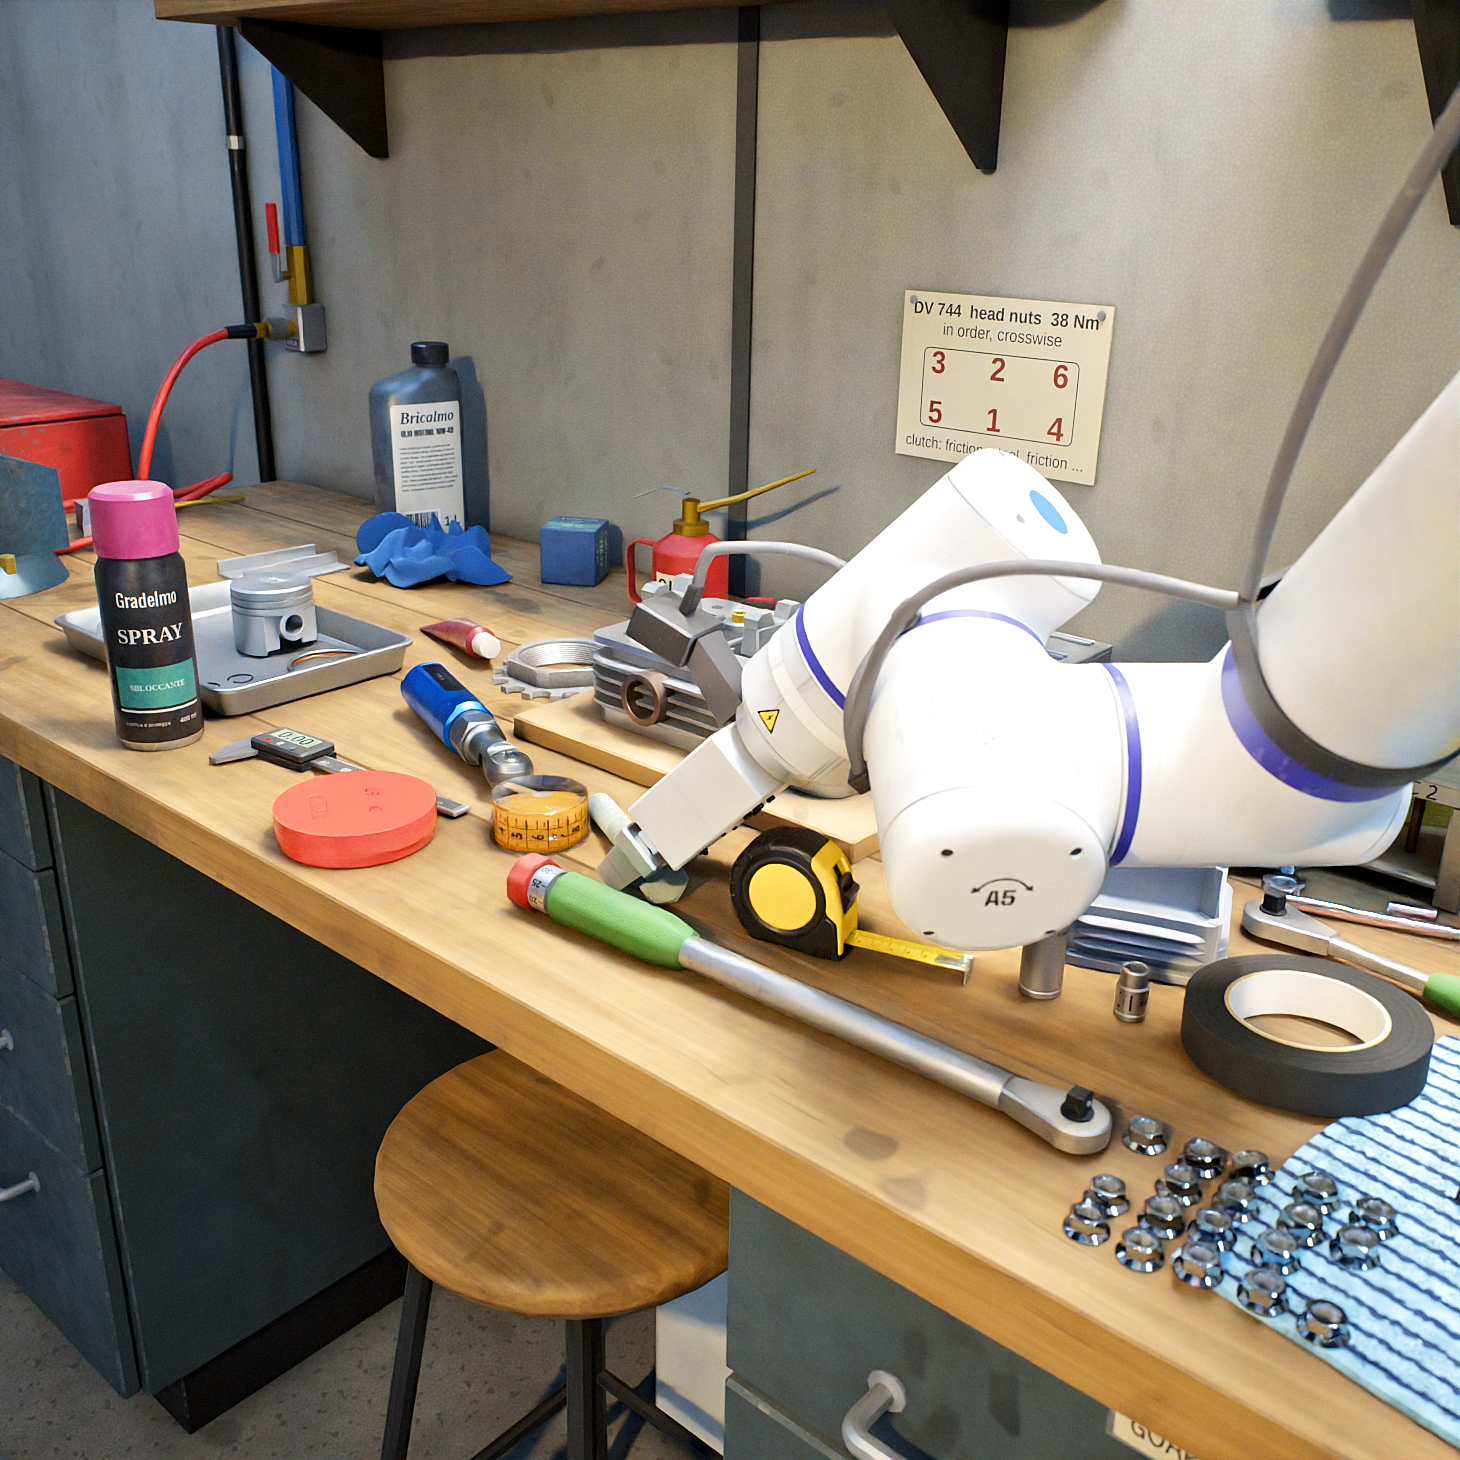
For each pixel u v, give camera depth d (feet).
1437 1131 2.275
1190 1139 2.268
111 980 4.480
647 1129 2.446
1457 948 2.855
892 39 4.182
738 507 5.030
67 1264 4.998
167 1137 4.787
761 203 4.639
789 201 4.566
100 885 4.369
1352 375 3.591
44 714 3.882
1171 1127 2.299
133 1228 4.776
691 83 4.698
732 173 4.684
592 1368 3.385
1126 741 2.157
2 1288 5.928
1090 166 3.893
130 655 3.551
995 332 4.194
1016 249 4.098
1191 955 2.692
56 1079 4.576
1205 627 4.020
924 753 2.143
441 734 3.631
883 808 2.185
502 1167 3.582
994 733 2.124
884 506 4.632
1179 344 3.859
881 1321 2.303
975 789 2.054
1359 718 1.813
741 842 3.235
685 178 4.817
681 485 5.196
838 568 2.802
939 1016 2.584
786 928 2.757
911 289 4.357
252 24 5.222
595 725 3.731
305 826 3.070
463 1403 5.429
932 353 4.351
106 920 4.414
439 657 4.401
